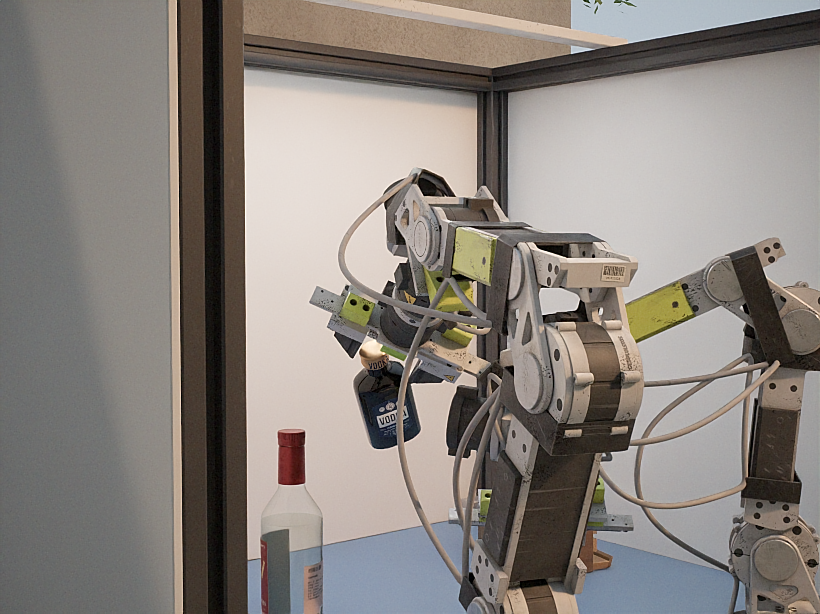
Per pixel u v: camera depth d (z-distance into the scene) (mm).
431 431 1979
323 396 1830
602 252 852
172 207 585
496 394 881
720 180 1676
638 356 815
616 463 1846
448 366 1189
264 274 1751
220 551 615
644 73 1778
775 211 1607
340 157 1835
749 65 1632
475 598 926
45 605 730
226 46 602
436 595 1574
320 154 1810
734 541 1139
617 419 816
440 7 1552
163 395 595
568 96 1903
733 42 1606
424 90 1942
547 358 809
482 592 912
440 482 1997
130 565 632
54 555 716
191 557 599
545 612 897
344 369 1855
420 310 901
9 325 765
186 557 597
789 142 1586
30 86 723
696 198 1710
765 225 1620
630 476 1825
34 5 714
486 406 894
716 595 1573
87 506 675
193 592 601
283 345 1778
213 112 607
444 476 2002
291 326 1786
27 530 751
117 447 640
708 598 1559
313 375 1816
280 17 1921
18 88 739
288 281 1780
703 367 1709
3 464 782
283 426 1784
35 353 730
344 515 1866
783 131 1593
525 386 826
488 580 900
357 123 1854
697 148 1706
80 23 661
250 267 1735
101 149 645
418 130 1936
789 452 1114
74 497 689
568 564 910
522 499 862
